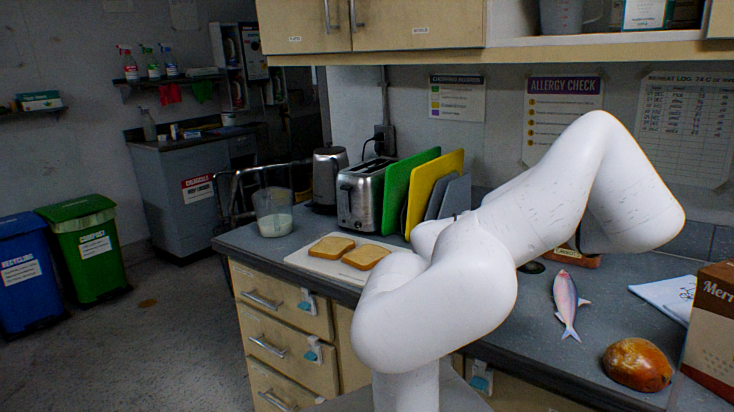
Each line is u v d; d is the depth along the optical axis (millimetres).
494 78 1403
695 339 768
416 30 1136
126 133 3243
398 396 601
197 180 3239
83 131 3047
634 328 928
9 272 2496
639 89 1173
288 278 1266
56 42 2852
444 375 834
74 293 2861
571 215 492
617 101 1212
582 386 796
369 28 1222
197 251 3405
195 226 3284
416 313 475
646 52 867
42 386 2200
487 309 459
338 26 1283
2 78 2676
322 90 1867
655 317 959
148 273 3268
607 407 778
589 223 625
